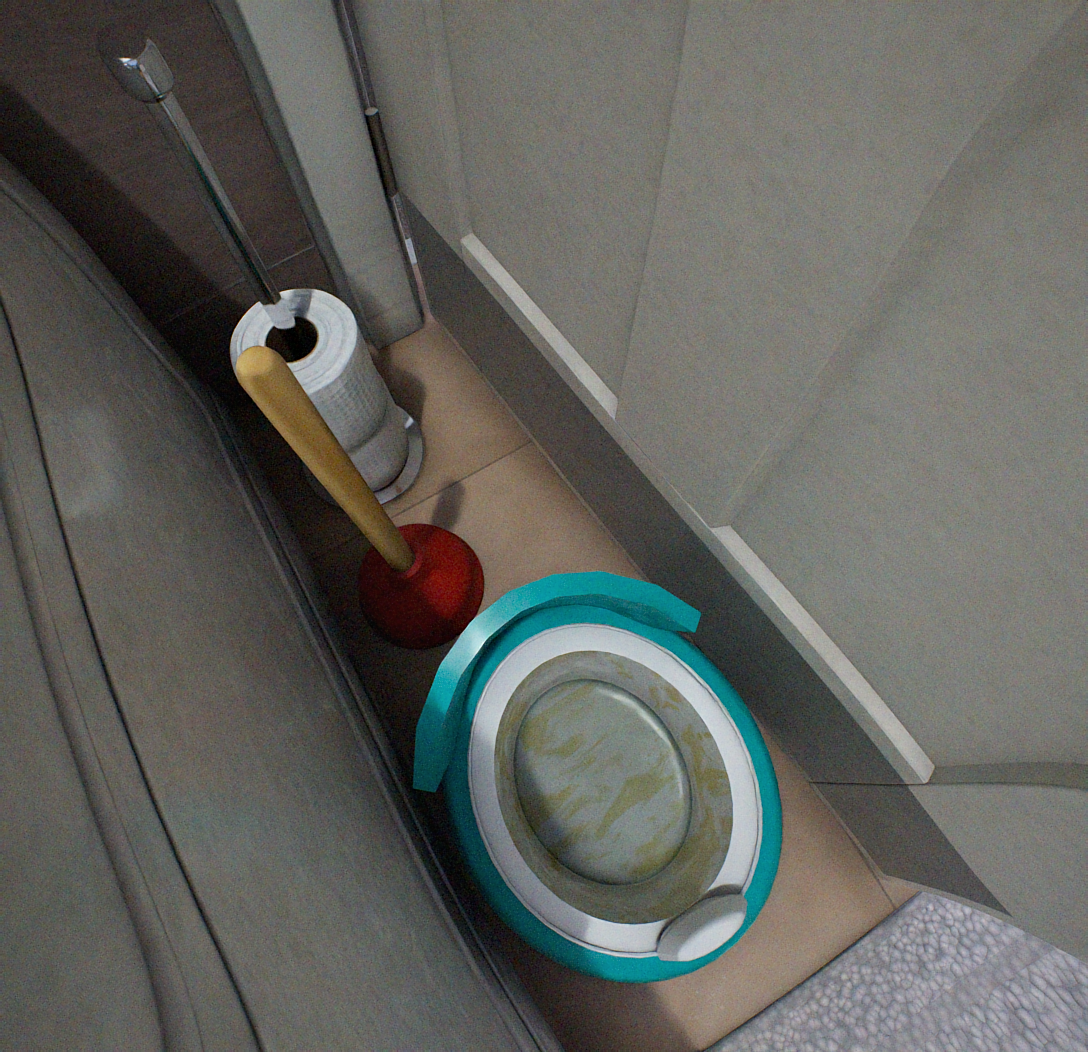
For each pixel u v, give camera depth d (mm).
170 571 318
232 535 461
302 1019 201
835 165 198
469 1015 362
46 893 140
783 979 535
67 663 196
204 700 278
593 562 668
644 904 479
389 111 495
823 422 298
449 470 707
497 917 562
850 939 543
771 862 449
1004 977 524
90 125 413
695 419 376
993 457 223
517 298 513
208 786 240
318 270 637
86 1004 138
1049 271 168
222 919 195
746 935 550
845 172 197
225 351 658
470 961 439
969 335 204
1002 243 174
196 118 443
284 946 222
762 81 200
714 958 433
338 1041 213
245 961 192
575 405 528
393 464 669
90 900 150
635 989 538
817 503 339
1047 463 203
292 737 358
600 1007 534
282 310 480
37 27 378
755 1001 530
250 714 319
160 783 208
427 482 703
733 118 222
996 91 150
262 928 215
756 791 459
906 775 403
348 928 285
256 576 463
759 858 449
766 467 354
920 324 220
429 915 413
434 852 515
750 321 285
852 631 384
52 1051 131
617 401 476
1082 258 161
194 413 544
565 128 332
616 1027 527
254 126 475
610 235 359
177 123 321
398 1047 253
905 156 175
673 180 272
